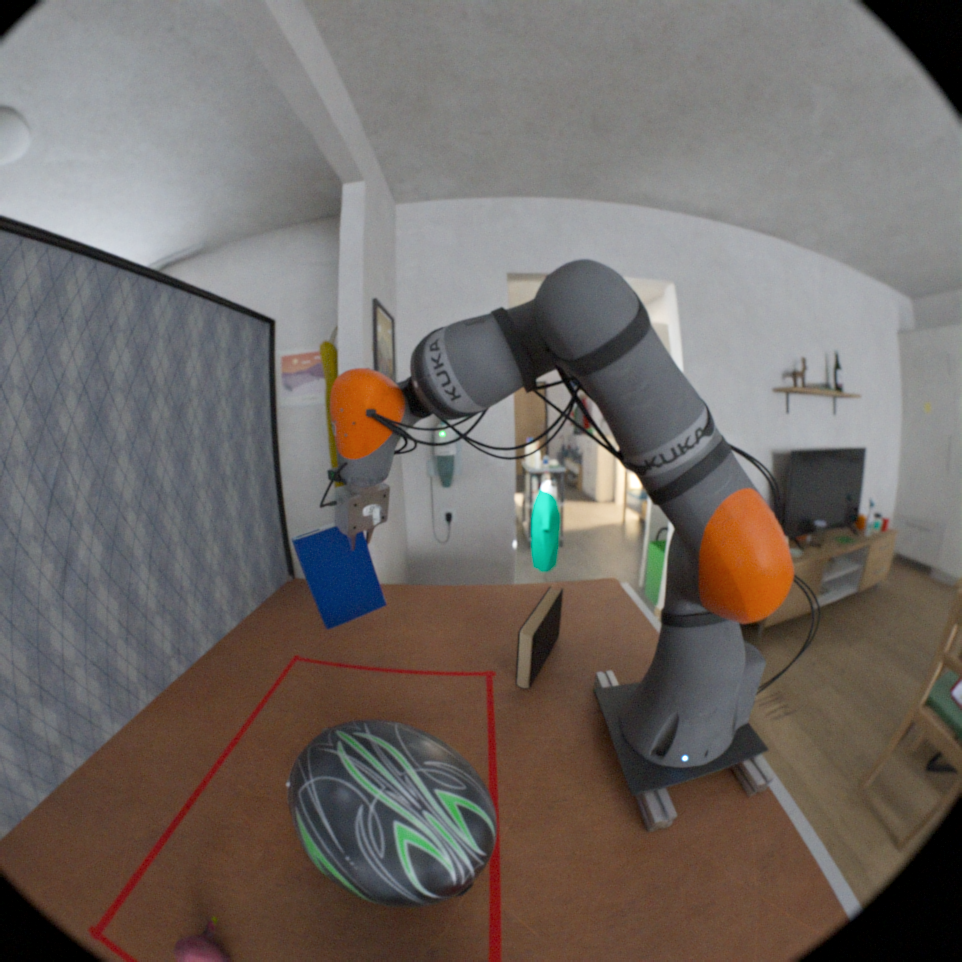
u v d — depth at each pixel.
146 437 0.677
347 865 0.198
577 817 0.365
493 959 0.135
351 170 1.117
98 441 0.531
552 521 2.337
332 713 0.644
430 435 1.909
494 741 0.569
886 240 0.912
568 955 0.124
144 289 0.619
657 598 2.113
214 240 1.779
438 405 0.500
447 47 0.684
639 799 0.361
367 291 1.321
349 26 0.549
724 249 1.624
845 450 1.479
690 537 0.391
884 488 1.635
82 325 0.458
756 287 1.630
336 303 1.867
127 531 0.600
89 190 0.845
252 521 1.132
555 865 0.282
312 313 1.883
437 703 0.692
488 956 0.141
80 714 0.342
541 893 0.236
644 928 0.134
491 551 1.954
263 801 0.382
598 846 0.300
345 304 1.269
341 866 0.198
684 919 0.123
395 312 1.817
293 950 0.121
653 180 1.365
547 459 3.772
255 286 1.890
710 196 1.364
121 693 0.470
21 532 0.326
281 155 1.168
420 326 1.847
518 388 0.512
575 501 5.281
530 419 7.720
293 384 1.931
